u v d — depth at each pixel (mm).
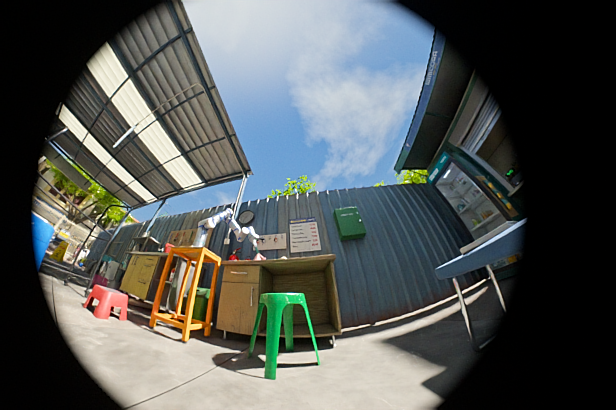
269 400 246
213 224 1429
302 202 2312
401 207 1814
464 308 227
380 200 1975
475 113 601
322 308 1263
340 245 1713
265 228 2122
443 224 1420
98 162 2047
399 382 206
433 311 781
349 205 2077
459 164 935
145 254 1535
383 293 1232
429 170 1883
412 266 1271
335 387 289
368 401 177
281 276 1576
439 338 339
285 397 262
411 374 216
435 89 849
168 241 2318
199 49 977
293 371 452
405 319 914
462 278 912
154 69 1011
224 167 2972
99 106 1055
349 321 1164
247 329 890
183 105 1649
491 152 1055
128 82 1006
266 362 445
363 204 2002
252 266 1224
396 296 1145
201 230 1341
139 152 2213
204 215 2646
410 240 1472
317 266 1299
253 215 2263
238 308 1006
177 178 3090
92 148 1663
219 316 979
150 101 1369
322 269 1426
